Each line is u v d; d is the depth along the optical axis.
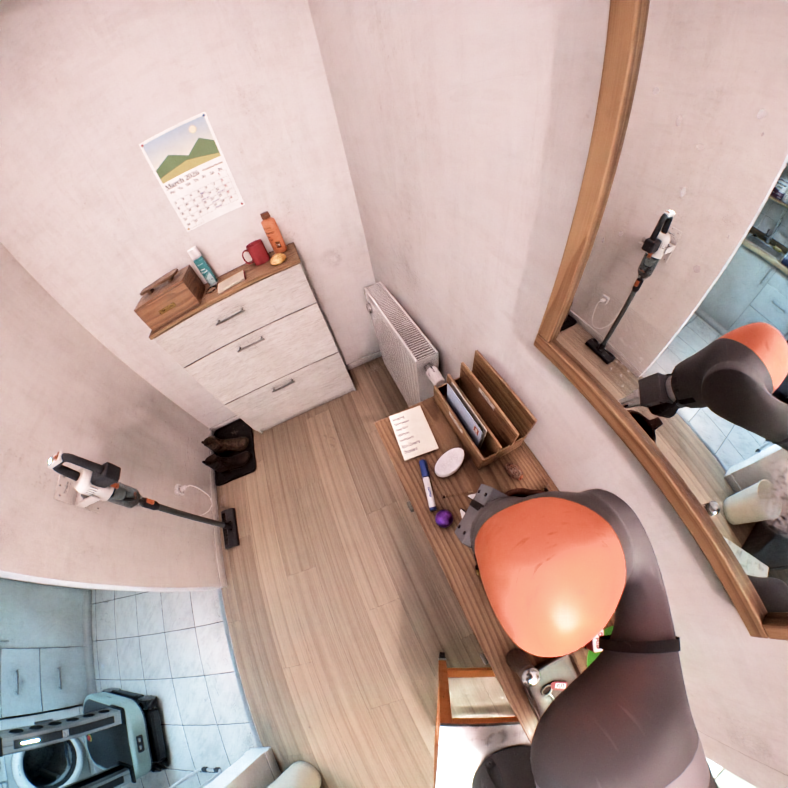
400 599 1.107
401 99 0.429
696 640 0.209
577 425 0.442
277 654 0.990
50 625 0.730
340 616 1.090
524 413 0.561
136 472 1.008
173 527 1.089
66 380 0.752
